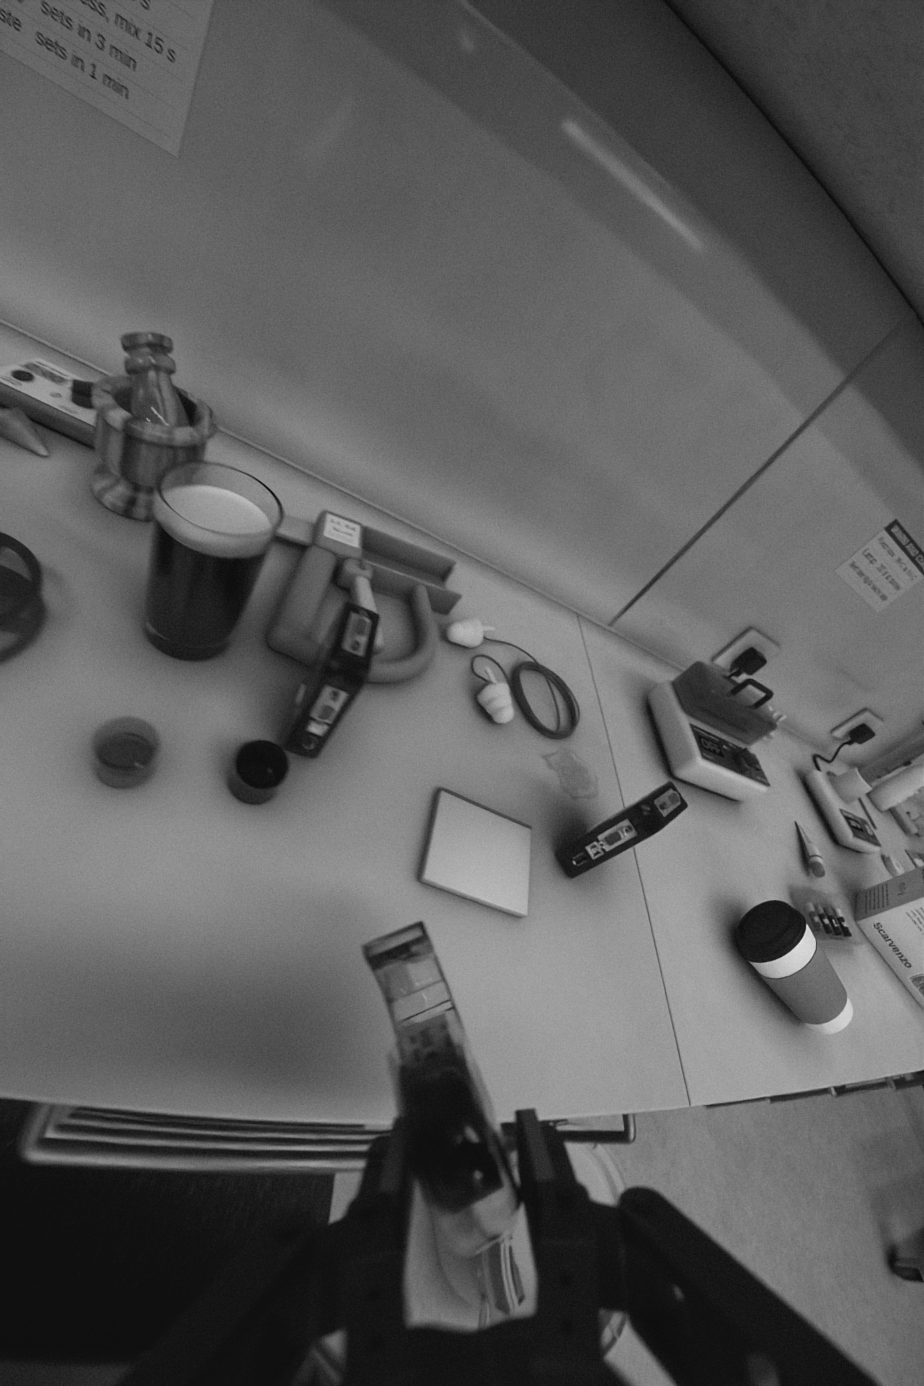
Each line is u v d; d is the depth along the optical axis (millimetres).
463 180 360
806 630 707
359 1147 295
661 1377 704
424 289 417
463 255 399
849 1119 1357
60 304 406
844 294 409
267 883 238
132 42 290
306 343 446
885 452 514
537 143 343
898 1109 1501
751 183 356
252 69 306
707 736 532
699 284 411
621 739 522
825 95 270
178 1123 330
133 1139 240
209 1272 561
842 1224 1087
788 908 376
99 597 290
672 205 370
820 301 414
